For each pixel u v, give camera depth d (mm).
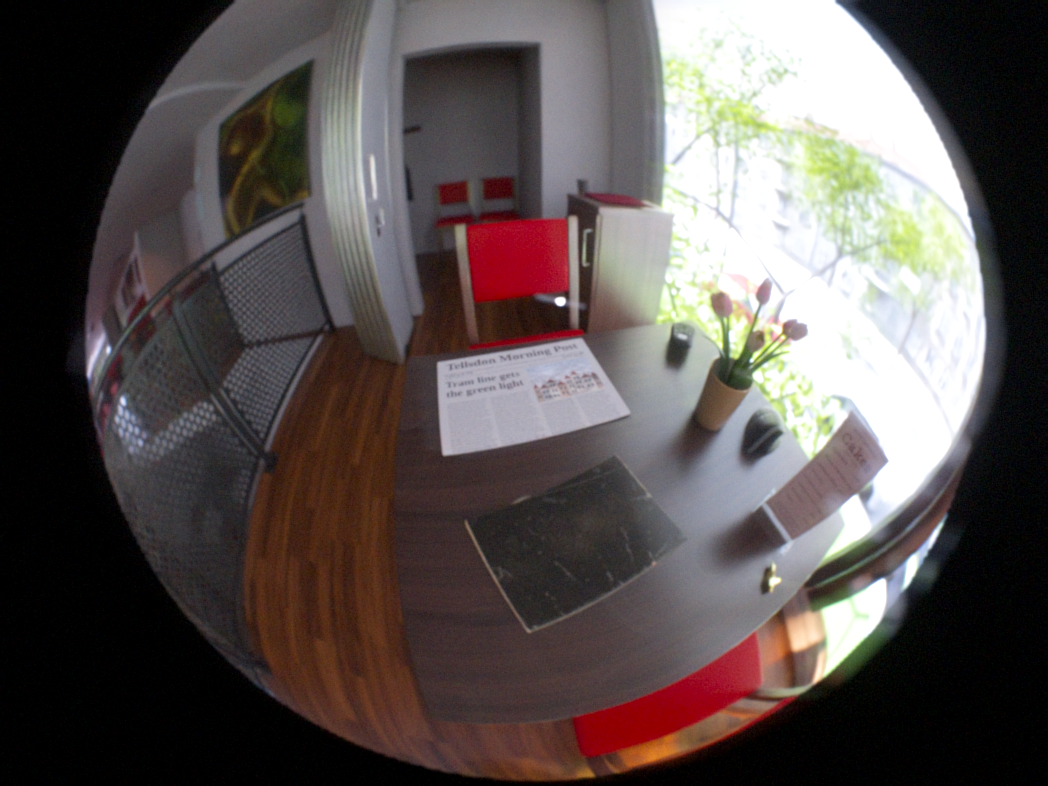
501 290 994
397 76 1071
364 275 1319
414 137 2541
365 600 507
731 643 85
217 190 894
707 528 254
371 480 998
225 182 885
